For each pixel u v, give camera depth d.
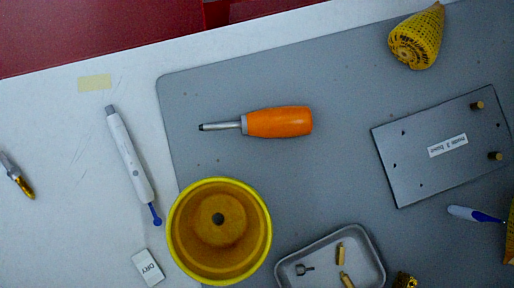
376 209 0.588
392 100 0.617
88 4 1.610
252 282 0.577
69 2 1.615
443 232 0.576
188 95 0.631
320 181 0.600
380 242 0.579
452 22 0.635
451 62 0.623
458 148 0.592
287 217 0.592
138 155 0.620
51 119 0.635
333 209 0.591
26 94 0.644
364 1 0.649
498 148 0.588
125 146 0.607
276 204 0.596
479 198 0.583
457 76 0.619
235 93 0.629
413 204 0.587
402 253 0.574
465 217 0.533
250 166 0.608
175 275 0.585
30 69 1.572
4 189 0.618
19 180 0.608
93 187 0.614
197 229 0.584
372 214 0.587
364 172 0.599
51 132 0.632
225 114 0.624
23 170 0.622
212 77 0.635
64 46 1.583
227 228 0.583
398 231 0.580
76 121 0.633
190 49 0.647
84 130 0.630
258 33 0.647
